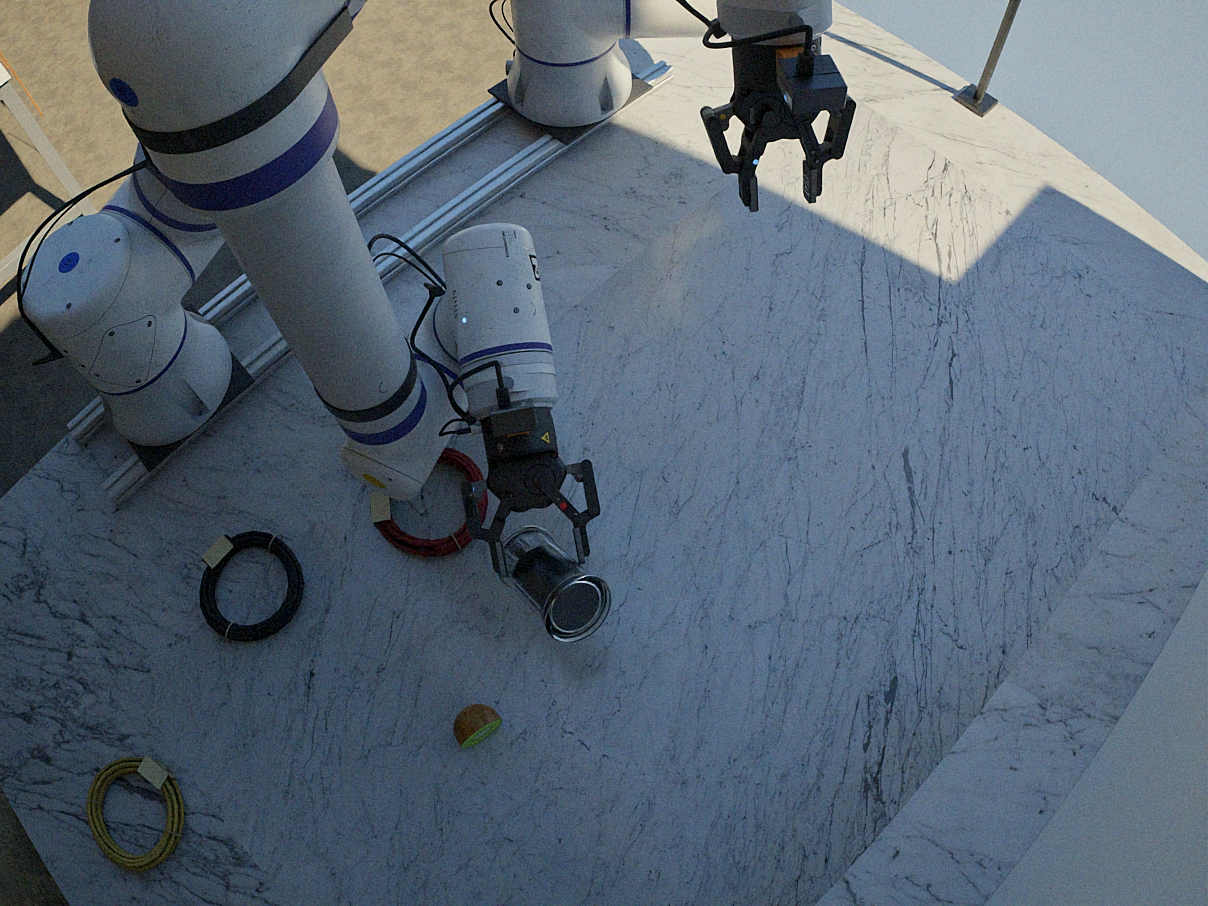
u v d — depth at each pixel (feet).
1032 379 3.615
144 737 3.056
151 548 3.391
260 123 1.480
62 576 3.343
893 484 3.425
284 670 3.170
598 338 3.742
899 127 4.272
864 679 3.104
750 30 1.964
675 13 3.555
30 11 9.719
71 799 2.938
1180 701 2.541
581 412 3.595
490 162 4.205
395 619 3.250
